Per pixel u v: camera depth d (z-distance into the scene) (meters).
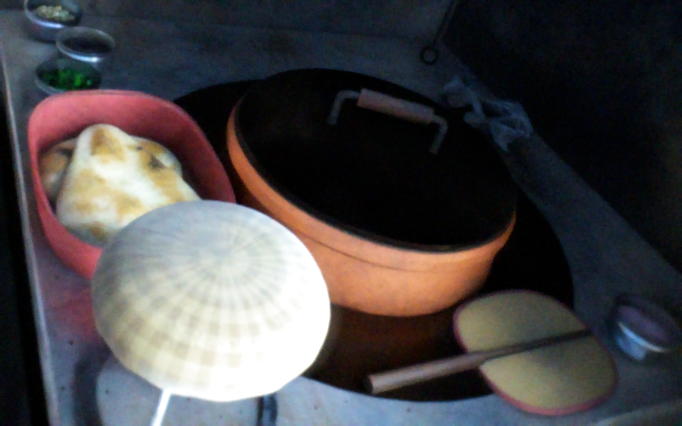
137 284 0.564
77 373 0.671
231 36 1.343
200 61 1.230
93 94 0.954
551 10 1.379
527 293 0.953
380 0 1.524
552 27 1.376
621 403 0.842
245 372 0.544
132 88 1.100
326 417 0.710
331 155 0.900
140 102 0.985
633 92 1.218
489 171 0.990
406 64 1.465
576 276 1.026
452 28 1.627
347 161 0.899
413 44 1.563
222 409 0.684
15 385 0.919
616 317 0.925
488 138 1.299
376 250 0.811
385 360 0.793
